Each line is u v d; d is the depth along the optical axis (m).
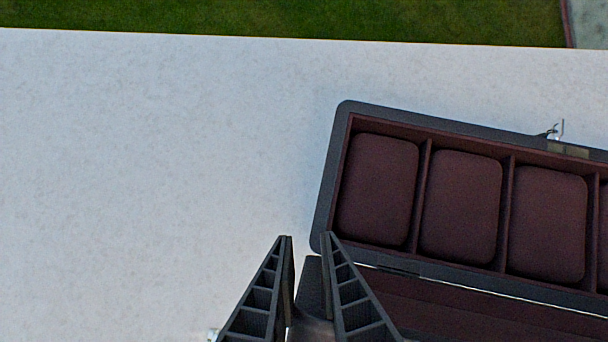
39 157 0.268
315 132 0.274
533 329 0.175
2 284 0.248
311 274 0.157
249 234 0.256
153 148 0.270
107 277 0.249
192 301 0.246
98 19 1.199
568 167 0.234
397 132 0.237
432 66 0.287
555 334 0.174
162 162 0.268
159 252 0.253
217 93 0.281
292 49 0.290
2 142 0.271
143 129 0.274
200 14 1.206
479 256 0.217
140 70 0.285
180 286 0.248
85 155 0.269
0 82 0.282
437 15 1.210
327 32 1.193
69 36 0.292
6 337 0.240
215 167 0.267
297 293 0.125
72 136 0.272
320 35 1.190
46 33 0.292
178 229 0.257
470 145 0.232
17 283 0.248
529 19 1.208
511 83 0.284
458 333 0.142
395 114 0.227
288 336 0.111
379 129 0.239
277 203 0.261
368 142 0.232
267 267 0.113
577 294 0.208
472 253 0.217
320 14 1.208
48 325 0.242
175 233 0.256
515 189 0.231
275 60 0.288
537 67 0.287
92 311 0.244
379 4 1.218
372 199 0.222
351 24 1.200
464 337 0.139
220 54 0.289
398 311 0.155
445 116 0.277
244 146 0.271
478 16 1.210
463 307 0.193
